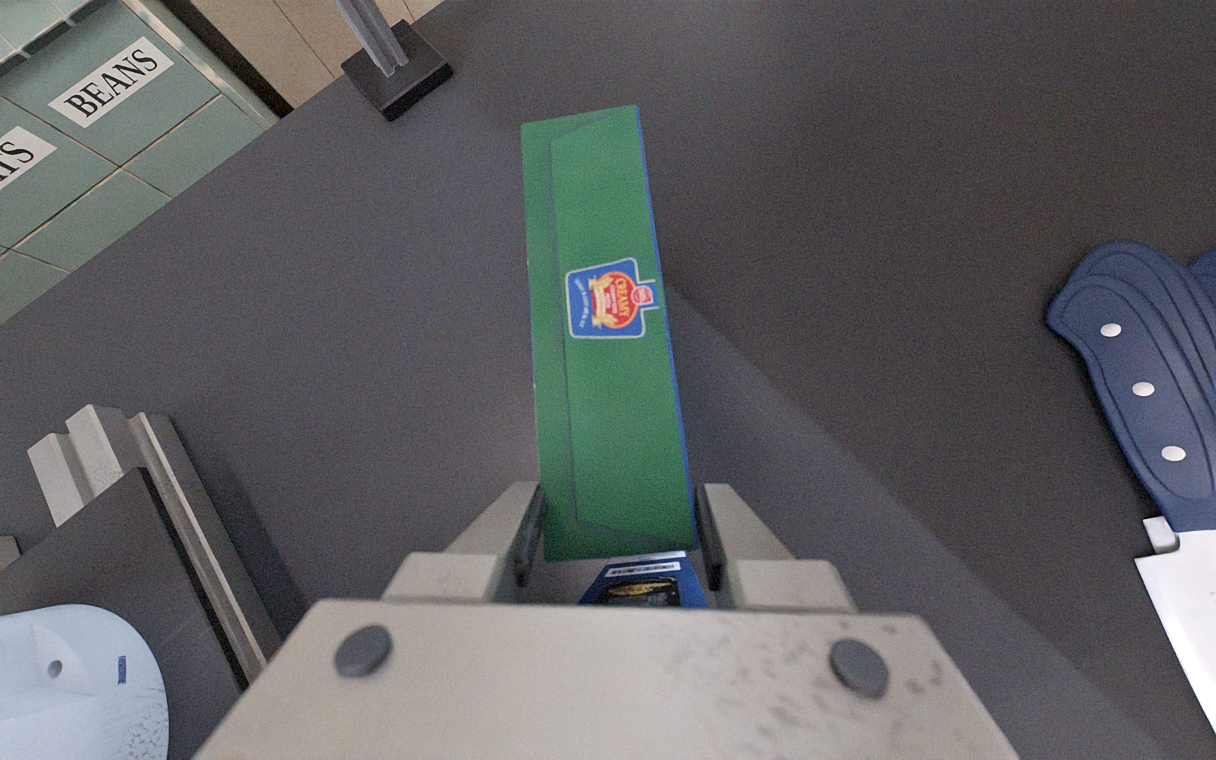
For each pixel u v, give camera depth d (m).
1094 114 0.252
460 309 0.266
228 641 0.191
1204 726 0.180
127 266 0.303
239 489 0.253
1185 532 0.186
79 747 0.156
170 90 0.826
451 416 0.250
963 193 0.249
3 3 0.659
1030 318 0.228
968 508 0.209
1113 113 0.251
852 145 0.264
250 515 0.248
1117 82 0.255
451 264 0.274
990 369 0.224
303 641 0.053
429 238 0.281
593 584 0.148
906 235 0.246
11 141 0.741
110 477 0.219
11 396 0.287
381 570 0.233
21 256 0.853
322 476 0.249
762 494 0.221
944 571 0.204
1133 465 0.197
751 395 0.234
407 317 0.269
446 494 0.239
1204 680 0.180
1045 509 0.205
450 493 0.239
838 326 0.238
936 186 0.251
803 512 0.217
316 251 0.288
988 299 0.232
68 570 0.202
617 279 0.116
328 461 0.251
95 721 0.162
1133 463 0.197
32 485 0.269
